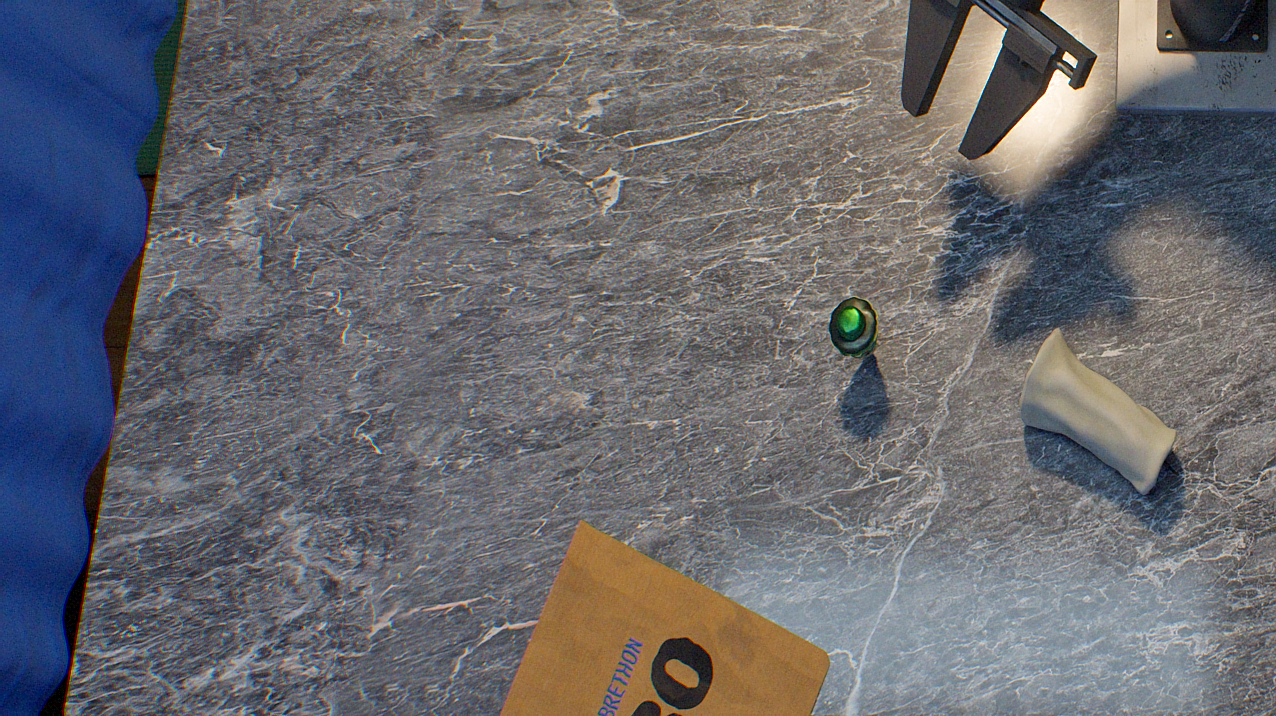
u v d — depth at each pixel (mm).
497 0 1143
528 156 1114
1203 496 1050
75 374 1046
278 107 1126
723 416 1068
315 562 1050
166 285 1097
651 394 1073
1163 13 1114
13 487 997
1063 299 1083
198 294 1095
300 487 1062
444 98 1126
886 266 1091
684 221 1101
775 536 1049
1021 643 1030
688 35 1134
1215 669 1024
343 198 1109
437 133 1119
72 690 1033
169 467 1067
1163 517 1047
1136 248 1091
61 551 1030
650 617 1037
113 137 1095
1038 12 957
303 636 1039
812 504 1053
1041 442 1061
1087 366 1072
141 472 1066
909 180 1105
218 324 1089
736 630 1033
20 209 996
